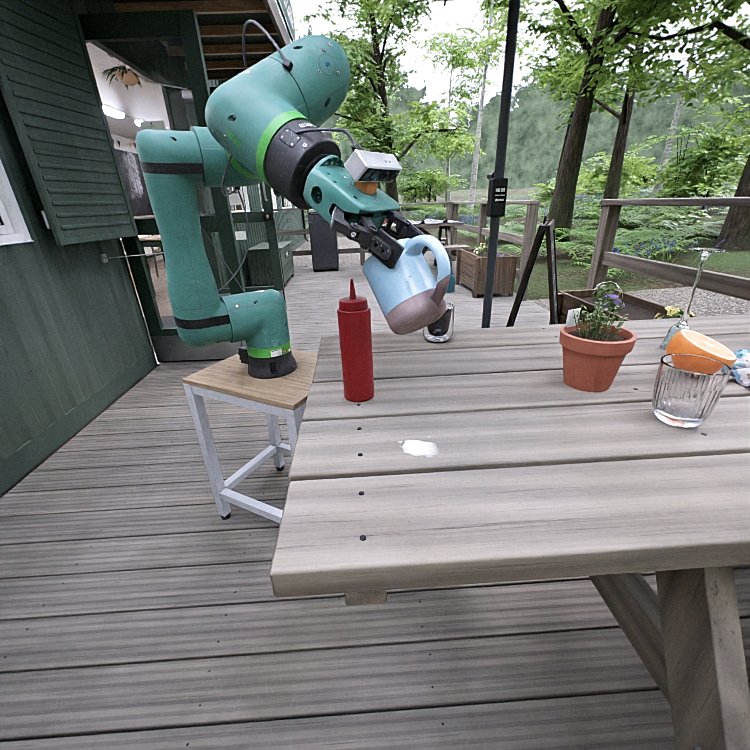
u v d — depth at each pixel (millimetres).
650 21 6767
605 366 643
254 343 1143
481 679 931
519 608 1088
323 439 572
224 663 985
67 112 1939
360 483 480
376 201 492
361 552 385
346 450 545
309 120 577
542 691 903
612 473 479
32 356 1807
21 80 1705
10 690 947
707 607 485
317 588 379
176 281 963
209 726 867
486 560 375
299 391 1089
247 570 1235
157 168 834
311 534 409
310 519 428
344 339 630
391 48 13975
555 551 379
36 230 1869
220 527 1405
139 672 973
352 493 464
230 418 2130
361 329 620
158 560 1283
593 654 972
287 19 3176
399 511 434
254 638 1040
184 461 1784
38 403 1841
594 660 959
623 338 667
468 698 896
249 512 1469
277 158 502
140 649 1025
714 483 456
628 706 871
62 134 1912
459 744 822
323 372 800
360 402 673
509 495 451
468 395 682
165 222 896
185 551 1313
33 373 1813
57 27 1882
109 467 1763
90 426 2108
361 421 615
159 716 887
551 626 1039
